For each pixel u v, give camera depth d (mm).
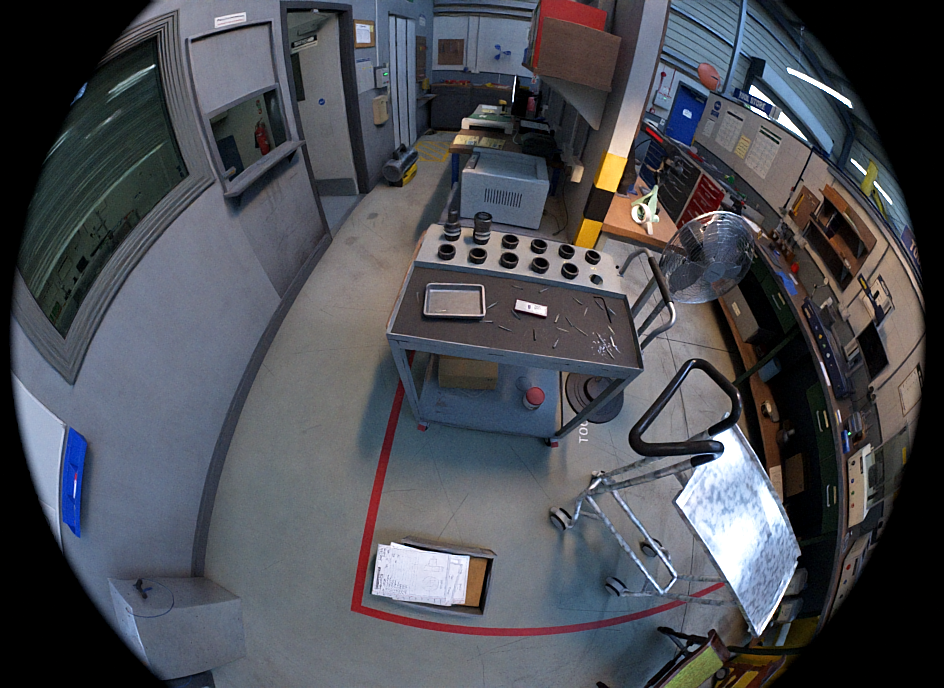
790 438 1007
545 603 926
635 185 1353
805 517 659
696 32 1569
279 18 621
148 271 628
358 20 1262
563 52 548
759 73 1316
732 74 1266
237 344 1321
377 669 650
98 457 303
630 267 2288
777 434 1133
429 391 1403
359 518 1137
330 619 794
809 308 857
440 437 1408
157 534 514
